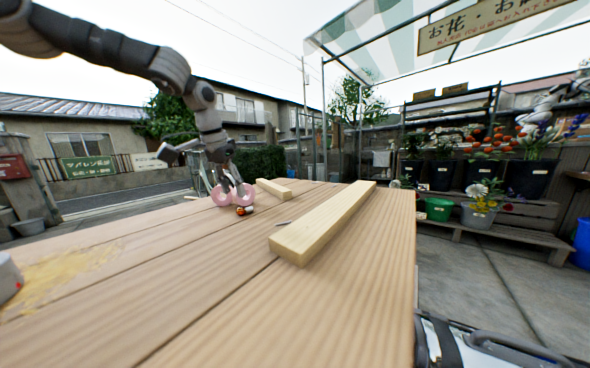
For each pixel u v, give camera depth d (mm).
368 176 3558
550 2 870
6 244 1700
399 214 298
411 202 353
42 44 136
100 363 99
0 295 146
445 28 1213
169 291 159
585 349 500
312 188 566
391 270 165
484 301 714
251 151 2165
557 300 671
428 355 416
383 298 134
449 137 1272
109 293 159
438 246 1158
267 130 2517
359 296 139
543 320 603
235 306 140
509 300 702
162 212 423
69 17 132
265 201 458
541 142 932
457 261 987
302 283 161
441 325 458
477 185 952
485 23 1065
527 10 932
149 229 318
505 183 1122
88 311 138
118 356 103
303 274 173
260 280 169
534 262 898
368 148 3606
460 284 822
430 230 1386
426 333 446
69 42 134
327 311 129
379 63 2284
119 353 105
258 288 159
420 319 490
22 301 151
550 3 871
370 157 3278
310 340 108
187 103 220
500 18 1014
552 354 322
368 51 1917
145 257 221
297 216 336
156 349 108
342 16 1287
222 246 241
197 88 202
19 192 1942
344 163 3759
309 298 143
